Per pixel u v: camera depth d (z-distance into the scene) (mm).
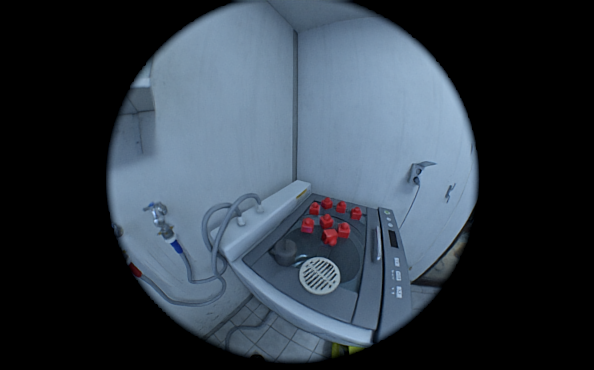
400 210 568
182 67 166
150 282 109
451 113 226
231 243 290
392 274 198
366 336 81
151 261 161
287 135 737
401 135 467
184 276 261
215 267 256
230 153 424
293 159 863
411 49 215
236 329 376
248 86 400
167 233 186
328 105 651
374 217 469
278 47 439
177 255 253
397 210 581
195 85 229
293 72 621
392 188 577
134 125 116
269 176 667
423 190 452
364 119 563
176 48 116
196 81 225
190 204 310
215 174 384
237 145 445
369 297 162
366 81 468
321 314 158
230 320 444
